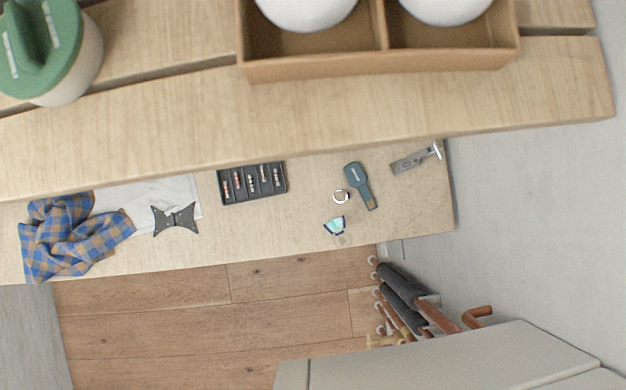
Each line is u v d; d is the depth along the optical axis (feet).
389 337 3.466
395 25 0.694
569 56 0.701
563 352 0.981
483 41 0.692
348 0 0.569
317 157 1.914
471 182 1.741
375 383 1.061
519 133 1.241
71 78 0.636
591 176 0.890
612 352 0.831
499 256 1.527
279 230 1.901
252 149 0.695
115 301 4.819
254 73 0.637
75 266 1.819
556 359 0.952
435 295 2.452
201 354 4.788
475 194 1.712
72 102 0.701
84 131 0.699
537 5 0.705
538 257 1.212
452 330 1.777
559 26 0.706
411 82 0.699
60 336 4.751
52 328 4.615
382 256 4.444
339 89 0.699
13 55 0.593
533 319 1.270
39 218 1.860
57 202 1.753
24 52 0.545
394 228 1.898
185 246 1.900
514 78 0.699
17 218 1.910
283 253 1.896
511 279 1.432
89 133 0.699
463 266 1.979
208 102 0.699
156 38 0.705
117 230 1.857
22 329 4.014
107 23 0.708
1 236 1.906
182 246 1.900
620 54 0.704
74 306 4.817
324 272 4.824
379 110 0.697
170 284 4.826
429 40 0.692
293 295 4.814
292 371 1.239
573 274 1.012
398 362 1.187
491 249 1.602
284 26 0.612
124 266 1.897
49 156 0.697
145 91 0.701
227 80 0.701
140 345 4.794
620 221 0.793
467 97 0.698
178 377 4.775
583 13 0.705
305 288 4.817
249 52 0.683
